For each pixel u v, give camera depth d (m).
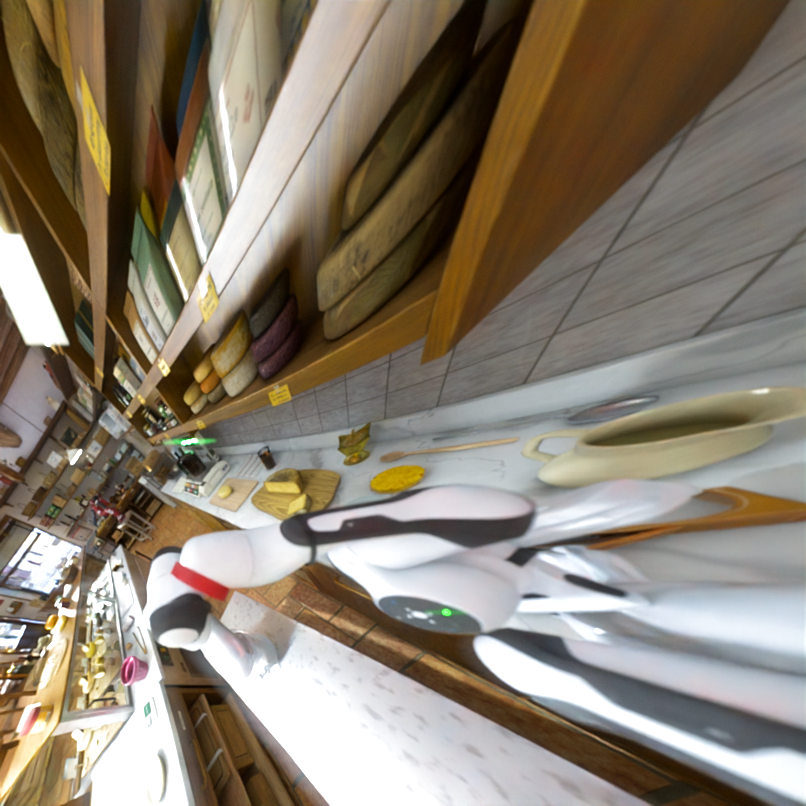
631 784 0.818
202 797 0.758
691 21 0.345
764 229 0.451
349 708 0.562
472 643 0.634
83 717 0.891
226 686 1.474
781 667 0.276
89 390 2.351
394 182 0.408
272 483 0.970
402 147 0.397
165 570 0.345
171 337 0.759
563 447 0.567
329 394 0.796
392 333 0.435
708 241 0.460
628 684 0.247
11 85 0.759
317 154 0.528
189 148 0.485
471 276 0.371
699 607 0.277
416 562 0.299
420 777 0.482
